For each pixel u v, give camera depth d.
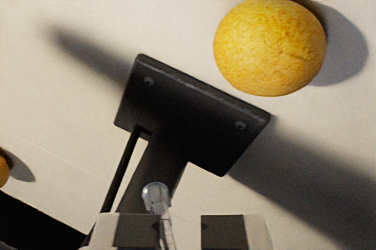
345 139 0.349
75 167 0.551
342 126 0.341
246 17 0.280
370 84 0.306
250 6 0.282
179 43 0.348
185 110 0.386
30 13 0.392
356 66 0.301
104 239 0.117
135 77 0.382
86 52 0.398
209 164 0.425
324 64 0.310
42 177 0.606
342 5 0.276
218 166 0.422
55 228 3.403
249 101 0.361
